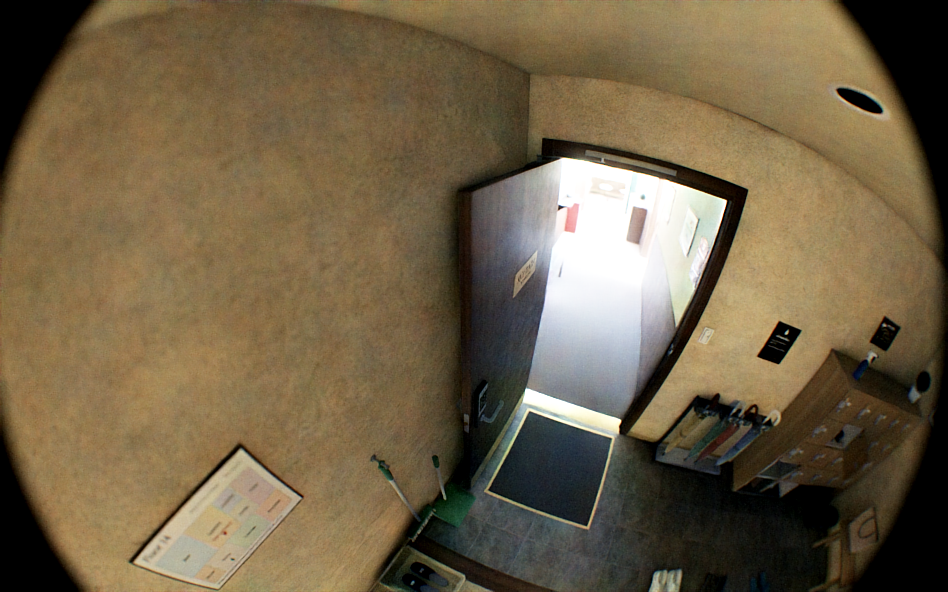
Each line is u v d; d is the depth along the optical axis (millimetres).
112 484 154
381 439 922
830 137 307
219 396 379
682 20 245
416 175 717
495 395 1481
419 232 810
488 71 834
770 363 1185
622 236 5723
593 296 3844
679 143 997
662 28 310
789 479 1020
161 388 272
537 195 1111
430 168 759
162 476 256
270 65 284
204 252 315
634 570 1184
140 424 231
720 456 1707
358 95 463
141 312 235
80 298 138
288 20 258
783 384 1163
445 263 995
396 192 673
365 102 486
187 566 244
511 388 1802
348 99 448
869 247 478
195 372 332
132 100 127
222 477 377
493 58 829
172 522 248
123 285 202
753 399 1350
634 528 1452
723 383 1449
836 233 635
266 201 389
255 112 306
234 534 388
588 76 1001
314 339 573
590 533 1490
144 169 189
